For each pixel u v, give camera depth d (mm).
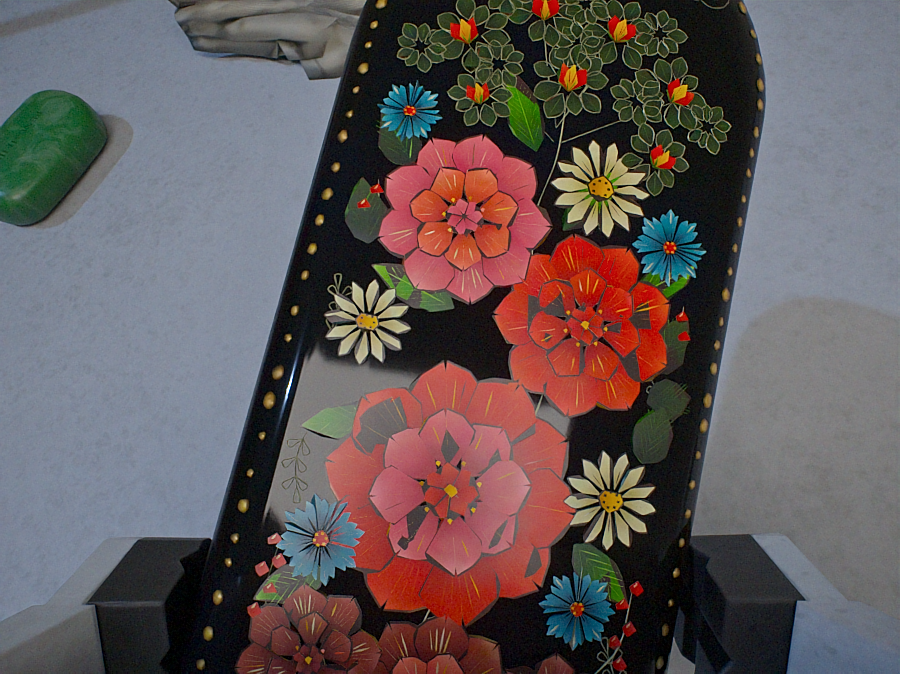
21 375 339
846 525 232
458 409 83
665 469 85
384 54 90
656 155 89
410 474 81
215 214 359
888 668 69
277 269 334
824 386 253
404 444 82
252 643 79
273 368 85
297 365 84
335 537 80
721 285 90
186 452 300
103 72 434
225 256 345
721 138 91
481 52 89
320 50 381
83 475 306
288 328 86
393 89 89
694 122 91
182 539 92
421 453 82
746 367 263
